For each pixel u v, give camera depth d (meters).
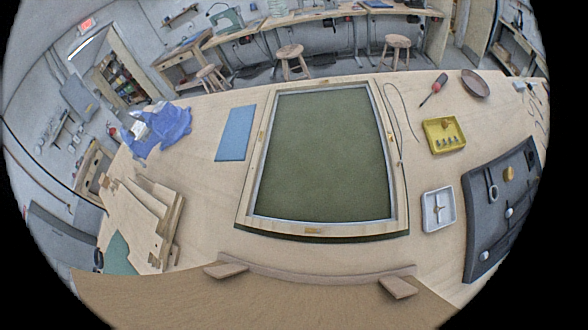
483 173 0.105
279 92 0.495
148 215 0.253
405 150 0.255
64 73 0.718
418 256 0.103
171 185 0.376
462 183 0.134
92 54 2.453
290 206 0.265
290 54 1.506
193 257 0.214
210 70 1.893
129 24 1.740
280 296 0.105
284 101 0.472
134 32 1.877
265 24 1.683
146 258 0.163
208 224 0.274
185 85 2.695
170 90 2.779
